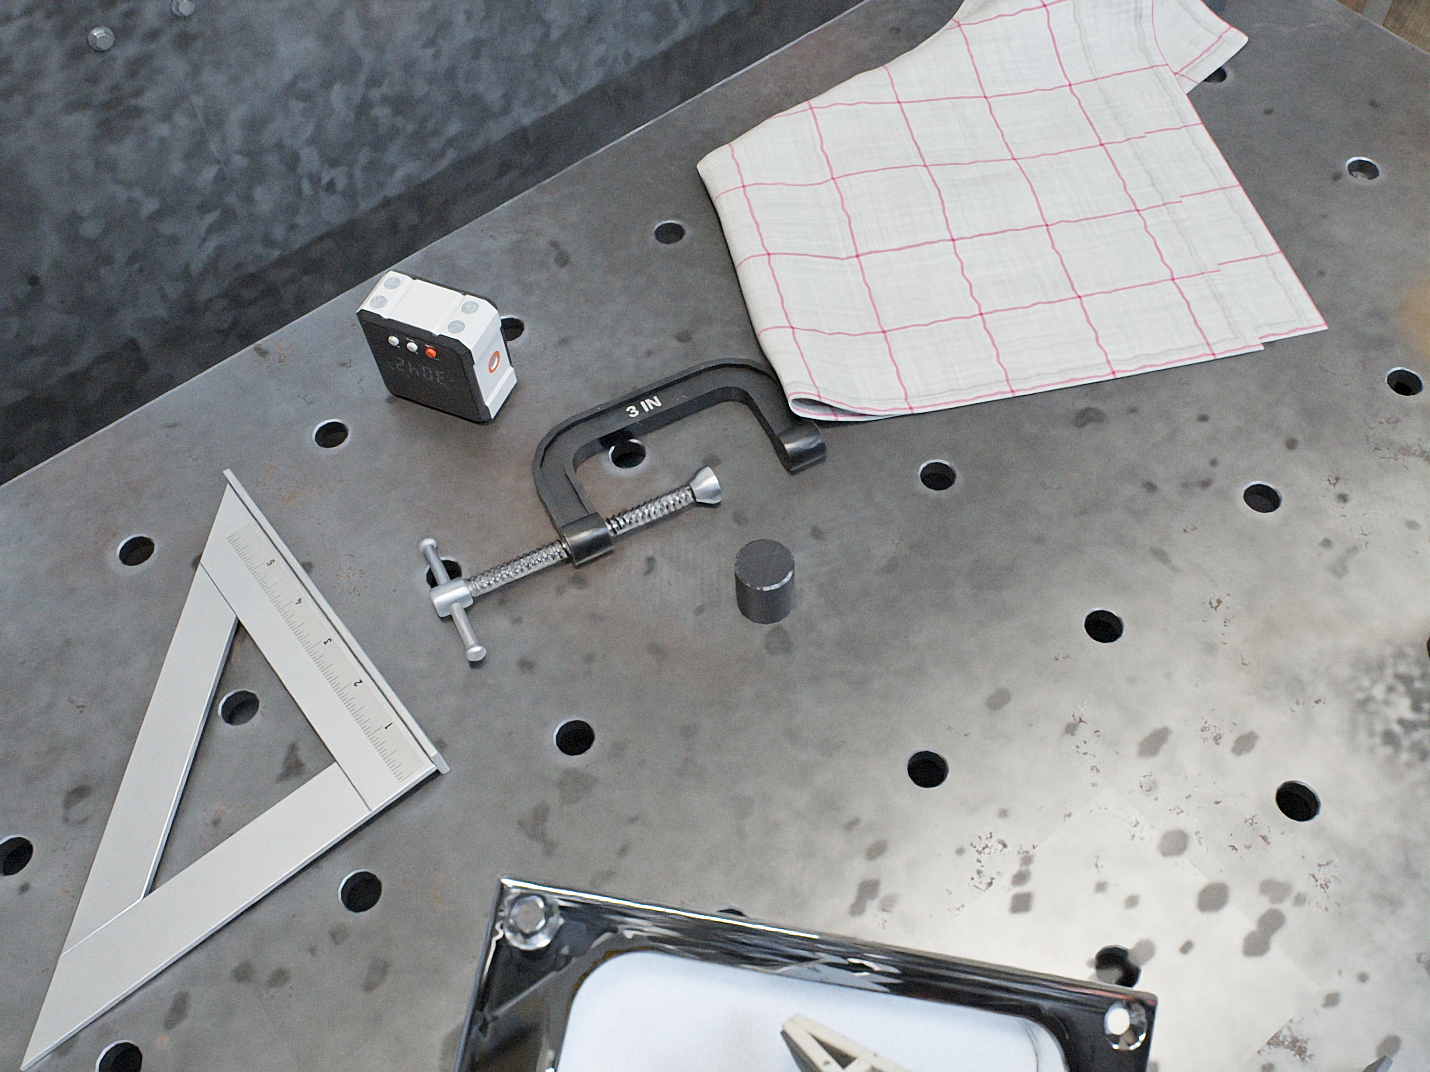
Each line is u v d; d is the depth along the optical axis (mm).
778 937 278
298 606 581
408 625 587
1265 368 643
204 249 754
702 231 707
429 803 542
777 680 565
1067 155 721
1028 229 692
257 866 522
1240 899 508
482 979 261
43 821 545
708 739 552
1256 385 638
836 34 788
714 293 683
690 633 579
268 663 580
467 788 545
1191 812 527
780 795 538
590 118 878
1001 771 539
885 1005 295
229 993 505
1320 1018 484
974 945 503
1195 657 563
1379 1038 479
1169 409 632
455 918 517
